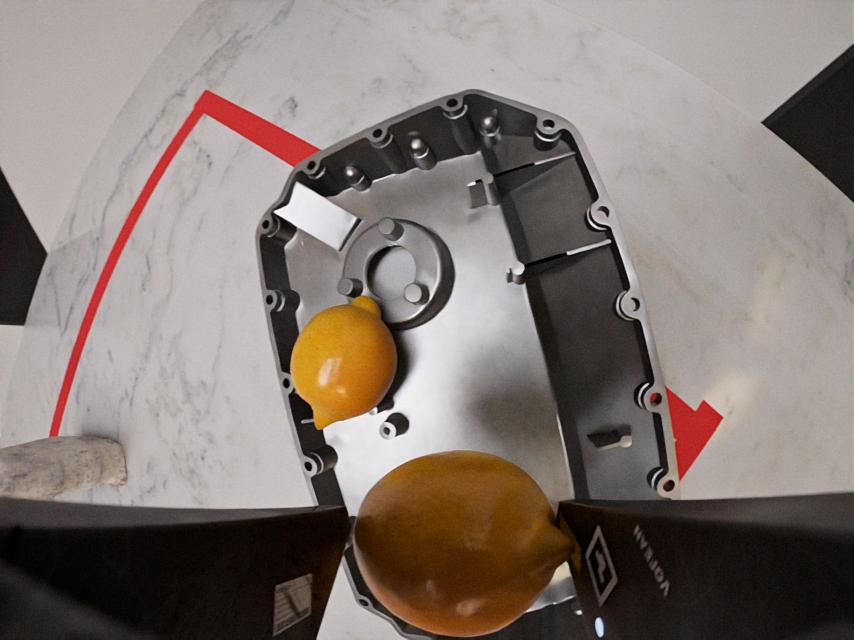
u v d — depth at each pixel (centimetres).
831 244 17.3
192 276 27.1
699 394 19.2
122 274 29.4
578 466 19.5
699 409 19.1
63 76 24.3
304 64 26.8
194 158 28.4
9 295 30.9
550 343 20.4
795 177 18.2
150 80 32.0
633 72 21.3
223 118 28.1
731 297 19.1
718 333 19.2
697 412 19.1
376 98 25.0
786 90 15.2
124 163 31.2
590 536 6.5
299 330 24.2
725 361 18.9
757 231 18.8
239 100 28.0
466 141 21.5
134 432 27.8
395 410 22.5
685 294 19.8
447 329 22.3
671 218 20.3
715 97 19.8
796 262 18.0
